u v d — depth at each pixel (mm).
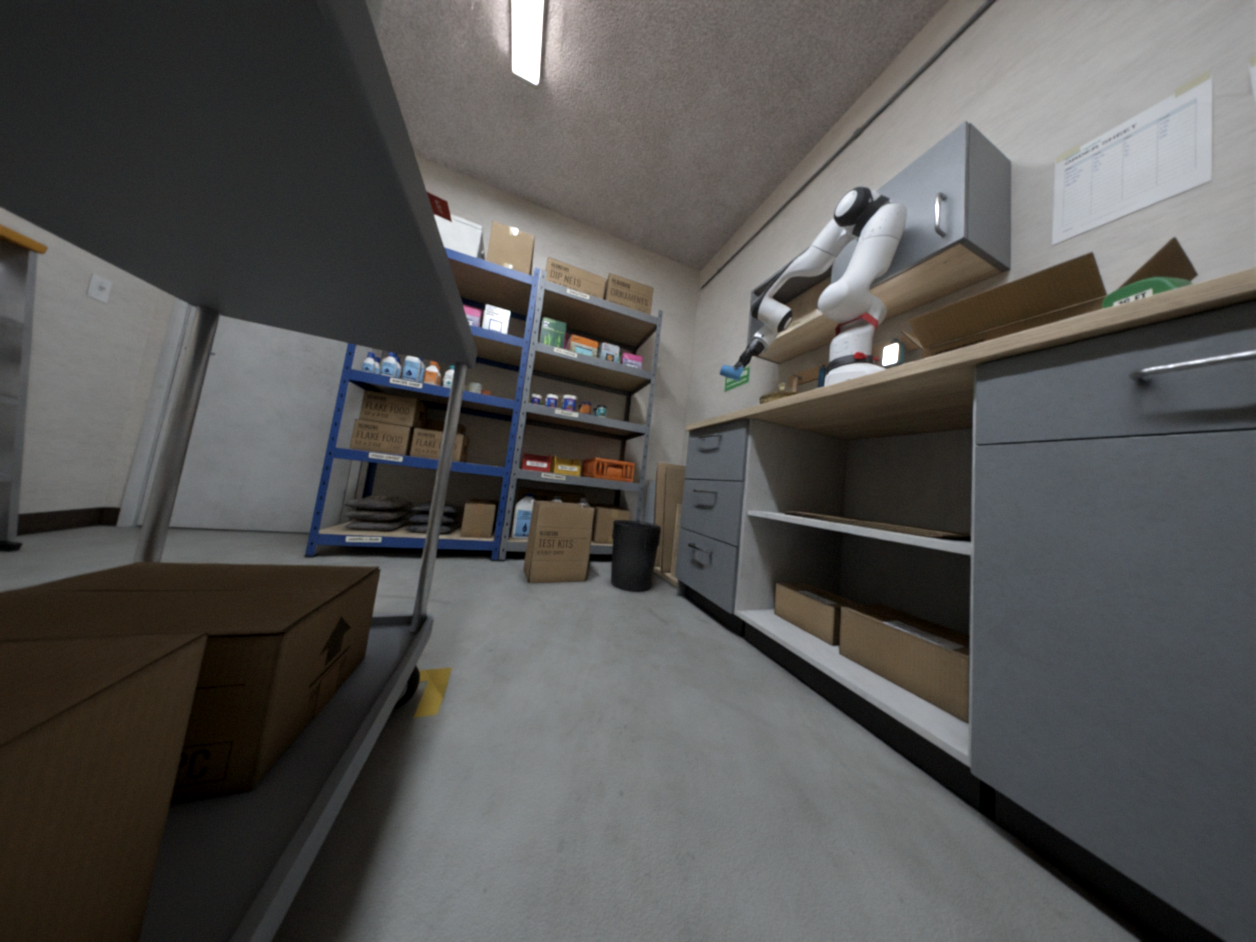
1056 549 474
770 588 1169
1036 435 508
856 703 753
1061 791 442
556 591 1367
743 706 754
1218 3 705
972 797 559
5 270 1123
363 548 1664
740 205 2193
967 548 587
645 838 446
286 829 299
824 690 828
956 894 422
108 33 189
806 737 677
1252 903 327
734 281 2347
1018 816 509
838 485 1324
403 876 376
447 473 706
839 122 1641
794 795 539
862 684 729
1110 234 798
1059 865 469
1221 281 375
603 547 1931
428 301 462
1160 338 418
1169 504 397
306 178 275
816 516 973
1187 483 389
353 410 1921
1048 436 496
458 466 1665
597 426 2259
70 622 312
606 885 389
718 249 2608
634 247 2658
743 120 1698
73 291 1343
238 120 232
